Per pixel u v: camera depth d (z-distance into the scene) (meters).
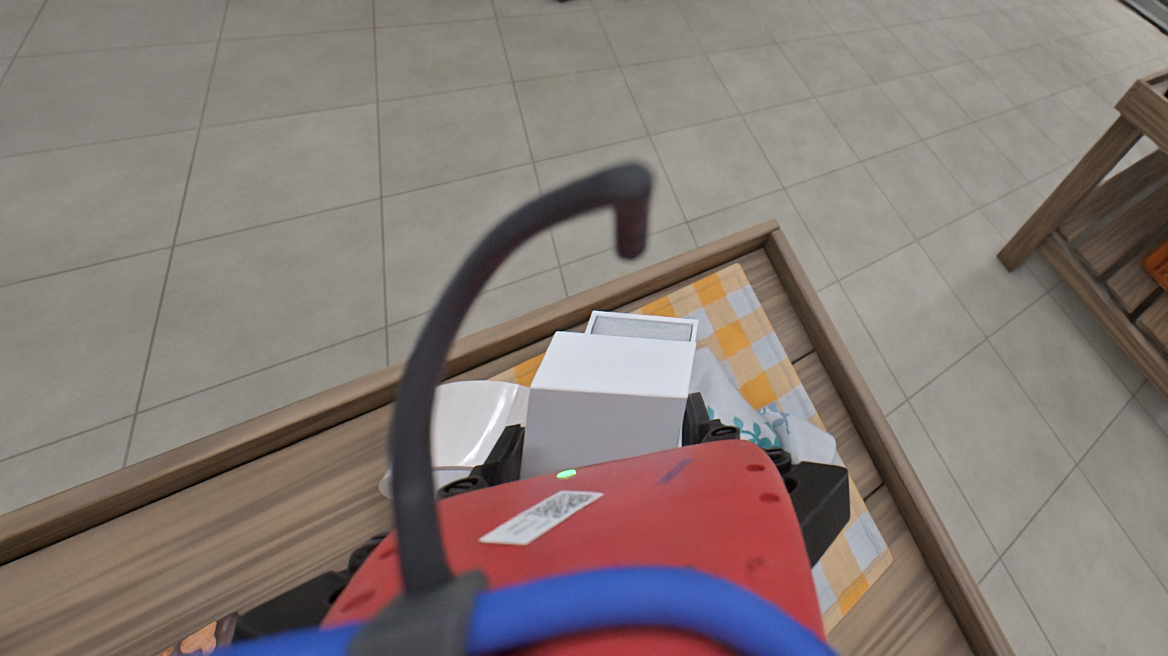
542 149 1.433
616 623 0.072
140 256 0.992
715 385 0.488
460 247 1.181
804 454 0.466
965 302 1.492
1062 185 1.464
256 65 1.354
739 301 0.581
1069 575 1.078
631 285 0.530
